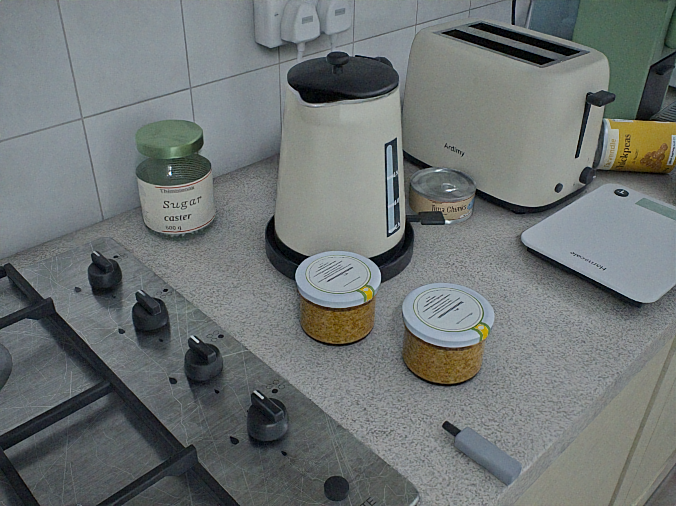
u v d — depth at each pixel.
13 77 0.716
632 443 1.035
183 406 0.598
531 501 0.735
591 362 0.662
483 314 0.619
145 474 0.495
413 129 0.978
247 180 0.963
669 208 0.860
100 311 0.705
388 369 0.650
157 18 0.803
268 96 0.975
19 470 0.539
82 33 0.748
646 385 0.919
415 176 0.908
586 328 0.705
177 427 0.578
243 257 0.803
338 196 0.706
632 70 1.030
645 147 0.954
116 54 0.786
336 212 0.714
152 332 0.679
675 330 0.750
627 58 1.028
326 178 0.697
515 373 0.648
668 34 1.005
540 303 0.739
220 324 0.701
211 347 0.630
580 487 0.893
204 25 0.852
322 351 0.669
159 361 0.645
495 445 0.575
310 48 0.993
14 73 0.715
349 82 0.673
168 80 0.849
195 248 0.817
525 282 0.771
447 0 1.169
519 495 0.574
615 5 1.009
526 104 0.817
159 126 0.808
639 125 0.964
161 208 0.801
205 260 0.796
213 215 0.848
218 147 0.950
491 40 0.903
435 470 0.553
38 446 0.559
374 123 0.678
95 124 0.804
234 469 0.543
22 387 0.614
